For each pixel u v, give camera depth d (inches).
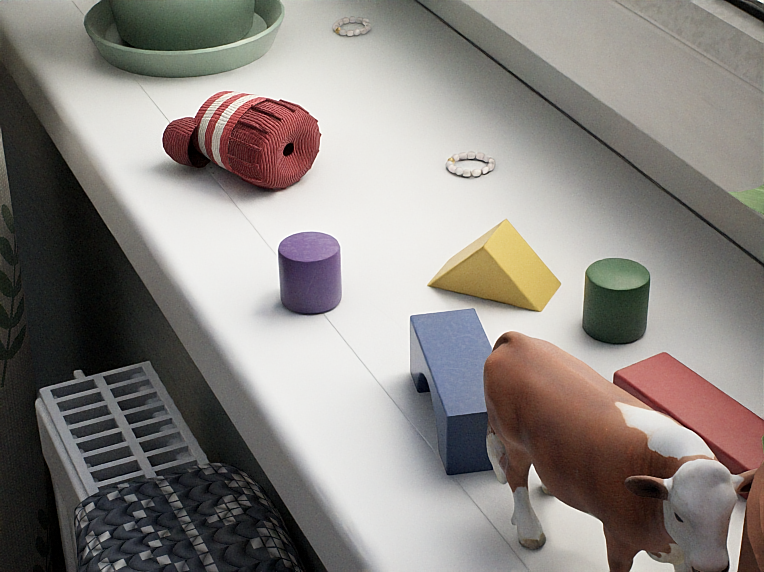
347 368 26.53
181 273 29.32
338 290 28.07
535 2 33.15
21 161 54.44
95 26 38.06
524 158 32.99
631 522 20.13
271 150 31.15
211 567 30.00
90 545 30.79
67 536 36.49
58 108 35.85
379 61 37.39
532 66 35.63
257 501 31.86
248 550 30.30
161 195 31.87
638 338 27.12
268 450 25.87
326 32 38.95
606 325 26.83
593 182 32.04
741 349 26.82
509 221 30.72
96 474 33.30
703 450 19.58
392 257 29.63
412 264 29.40
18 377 39.32
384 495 23.67
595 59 31.43
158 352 41.27
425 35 38.69
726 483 19.00
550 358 21.70
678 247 29.77
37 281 57.35
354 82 36.39
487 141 33.70
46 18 40.03
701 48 27.95
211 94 35.96
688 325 27.48
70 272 50.61
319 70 37.00
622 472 20.11
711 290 28.45
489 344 25.09
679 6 28.71
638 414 20.45
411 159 33.04
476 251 27.88
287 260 27.53
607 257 29.50
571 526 23.00
